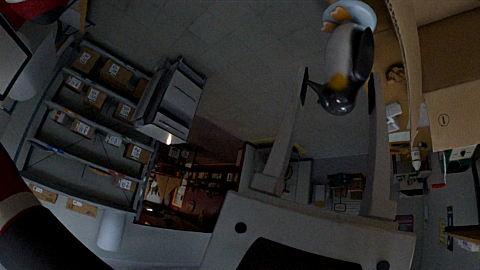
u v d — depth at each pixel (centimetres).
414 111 20.1
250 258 6.3
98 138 193.1
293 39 142.6
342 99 12.7
